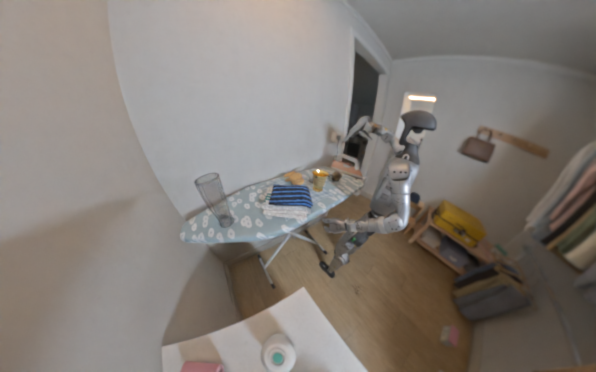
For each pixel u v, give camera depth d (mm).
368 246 1076
